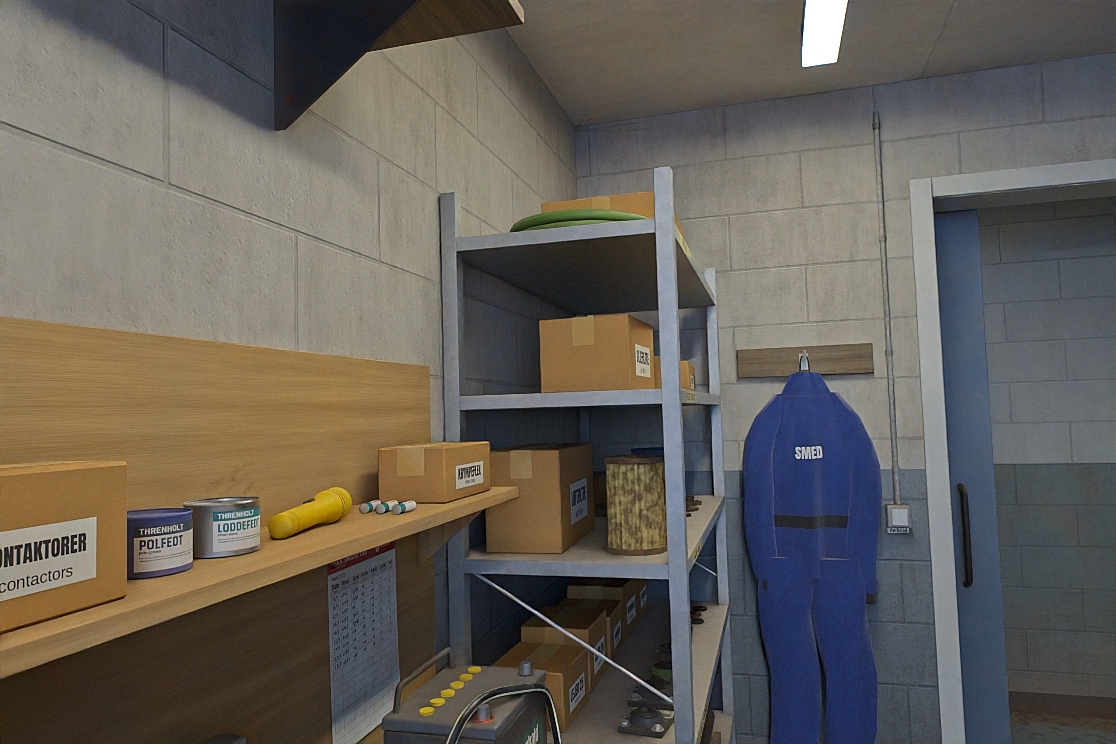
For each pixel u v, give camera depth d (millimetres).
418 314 1517
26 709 680
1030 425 3710
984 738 2590
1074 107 2399
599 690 1787
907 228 2519
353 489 1219
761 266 2644
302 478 1089
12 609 517
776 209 2639
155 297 870
